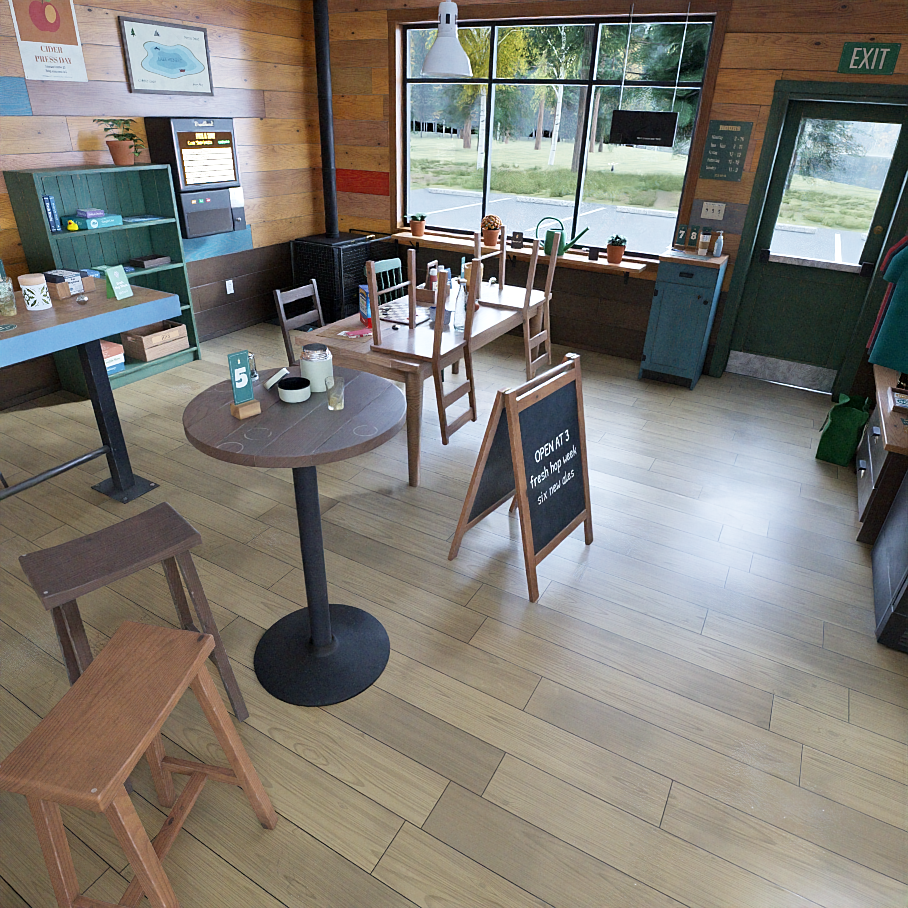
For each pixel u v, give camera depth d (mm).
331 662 2279
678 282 4551
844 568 2923
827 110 4156
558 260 5153
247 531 3028
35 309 2634
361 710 2137
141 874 1220
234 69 4991
